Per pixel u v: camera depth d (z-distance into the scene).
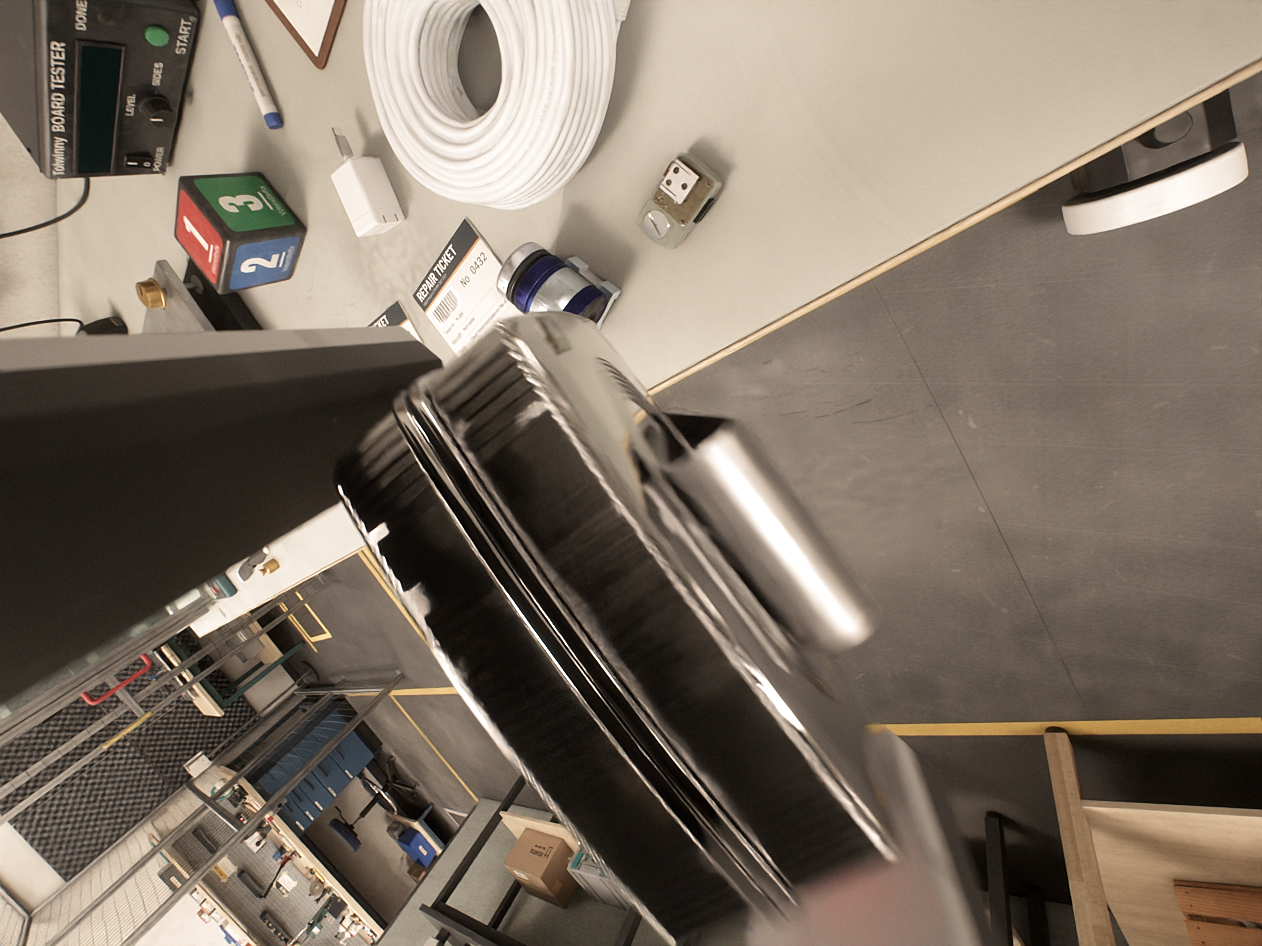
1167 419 0.903
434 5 0.292
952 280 0.978
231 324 0.622
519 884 2.726
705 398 1.362
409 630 2.965
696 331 0.355
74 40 0.396
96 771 3.574
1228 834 0.961
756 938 0.054
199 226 0.458
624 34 0.292
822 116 0.265
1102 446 0.972
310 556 0.886
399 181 0.422
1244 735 1.063
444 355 0.488
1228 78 0.192
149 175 0.608
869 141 0.260
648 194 0.328
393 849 4.740
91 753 2.205
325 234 0.496
